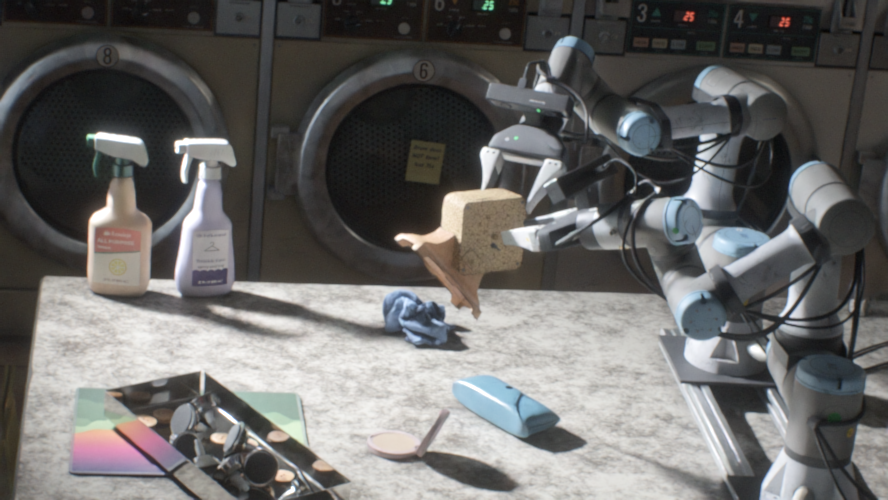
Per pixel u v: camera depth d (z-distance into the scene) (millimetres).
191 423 2592
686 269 2488
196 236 3088
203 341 2966
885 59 5227
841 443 2450
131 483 2500
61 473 2508
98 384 2781
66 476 2502
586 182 2563
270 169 5078
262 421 2617
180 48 4925
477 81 5026
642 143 2776
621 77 5135
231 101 4996
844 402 2428
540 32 5052
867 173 5300
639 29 5091
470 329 3111
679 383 2963
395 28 4990
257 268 5167
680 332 3182
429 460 2645
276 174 5044
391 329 3052
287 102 5020
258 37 4946
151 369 2848
